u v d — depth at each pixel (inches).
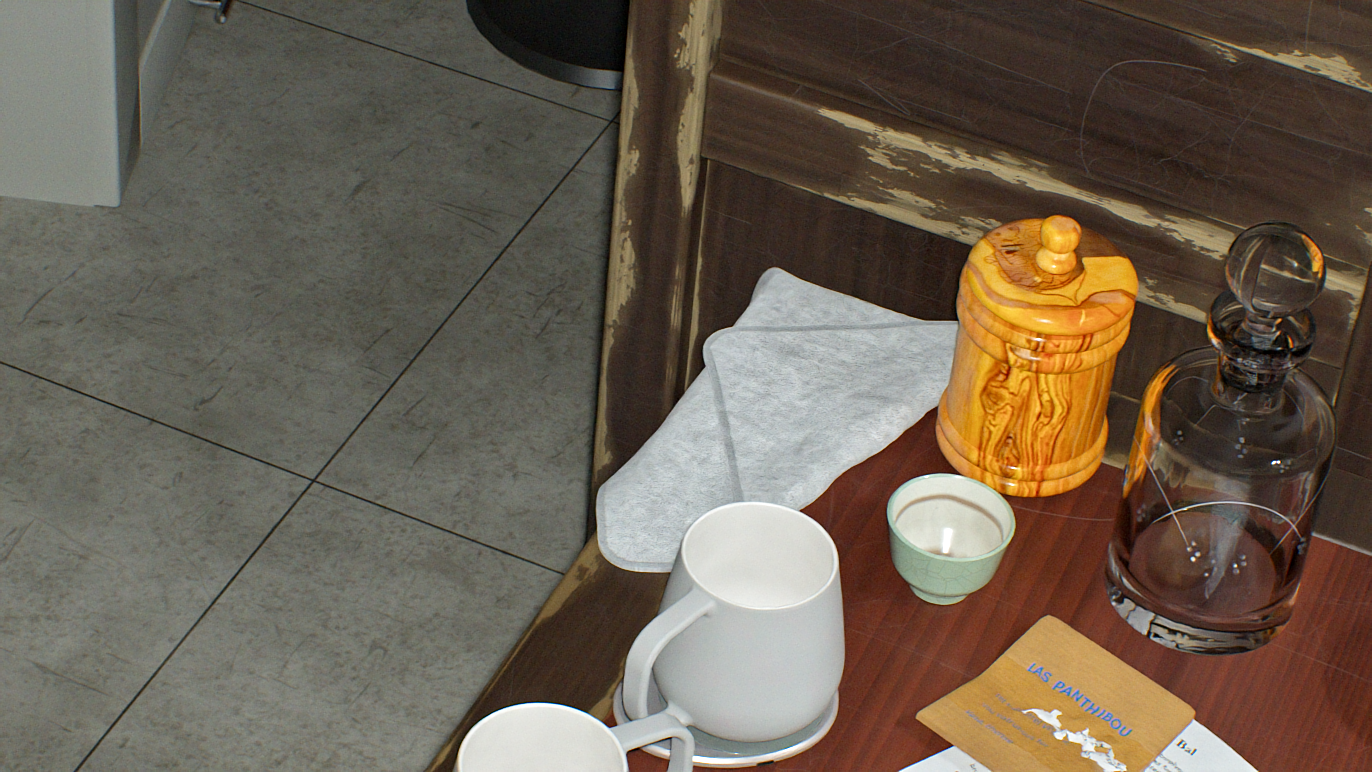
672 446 66.37
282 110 123.73
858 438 66.26
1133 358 73.91
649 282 77.47
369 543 105.76
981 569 62.48
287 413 110.32
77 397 110.04
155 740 98.24
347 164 121.42
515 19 128.04
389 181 120.82
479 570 105.23
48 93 115.10
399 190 120.44
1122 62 69.47
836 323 69.90
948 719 60.64
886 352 69.15
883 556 64.61
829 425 66.69
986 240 64.96
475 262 117.51
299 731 99.07
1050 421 65.00
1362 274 69.77
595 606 62.79
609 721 60.51
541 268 117.56
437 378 112.39
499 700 60.64
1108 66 69.68
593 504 82.53
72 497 106.20
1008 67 70.77
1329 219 69.54
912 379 68.21
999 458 65.76
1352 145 68.23
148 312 113.82
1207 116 69.35
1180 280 71.33
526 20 127.94
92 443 108.31
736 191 75.92
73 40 113.54
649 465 65.87
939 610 63.55
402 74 126.19
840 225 75.22
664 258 76.85
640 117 74.70
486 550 105.98
